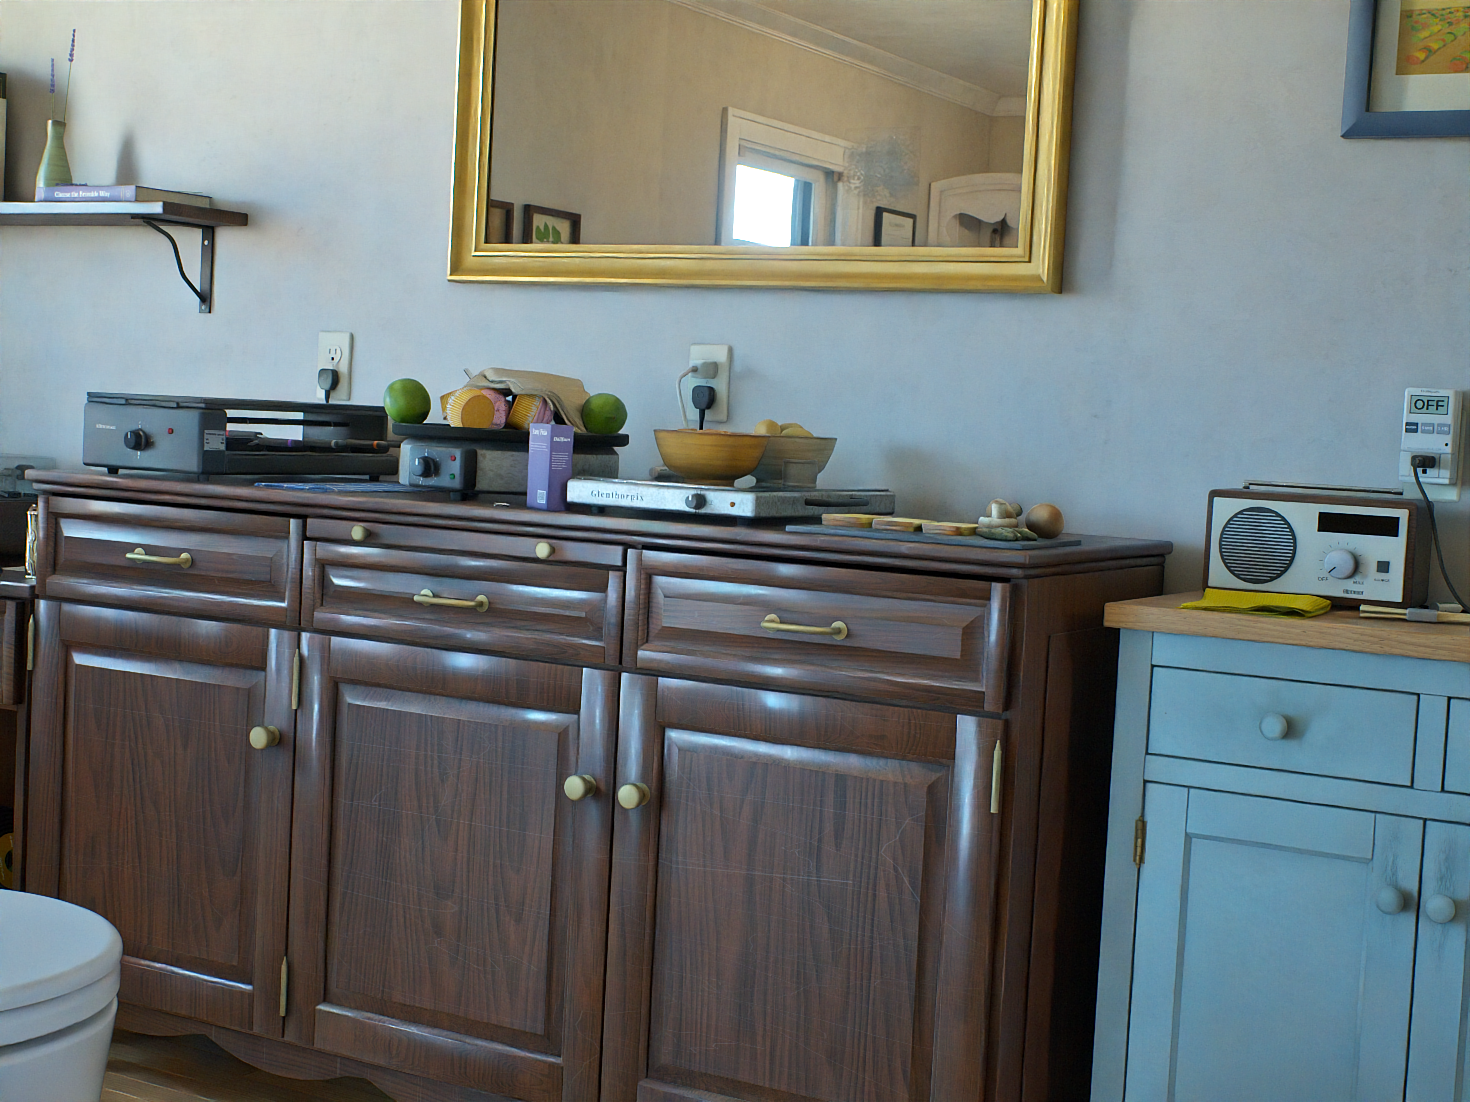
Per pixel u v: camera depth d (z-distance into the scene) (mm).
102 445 3198
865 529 2616
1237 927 2509
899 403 3105
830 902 2599
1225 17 2852
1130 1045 2571
